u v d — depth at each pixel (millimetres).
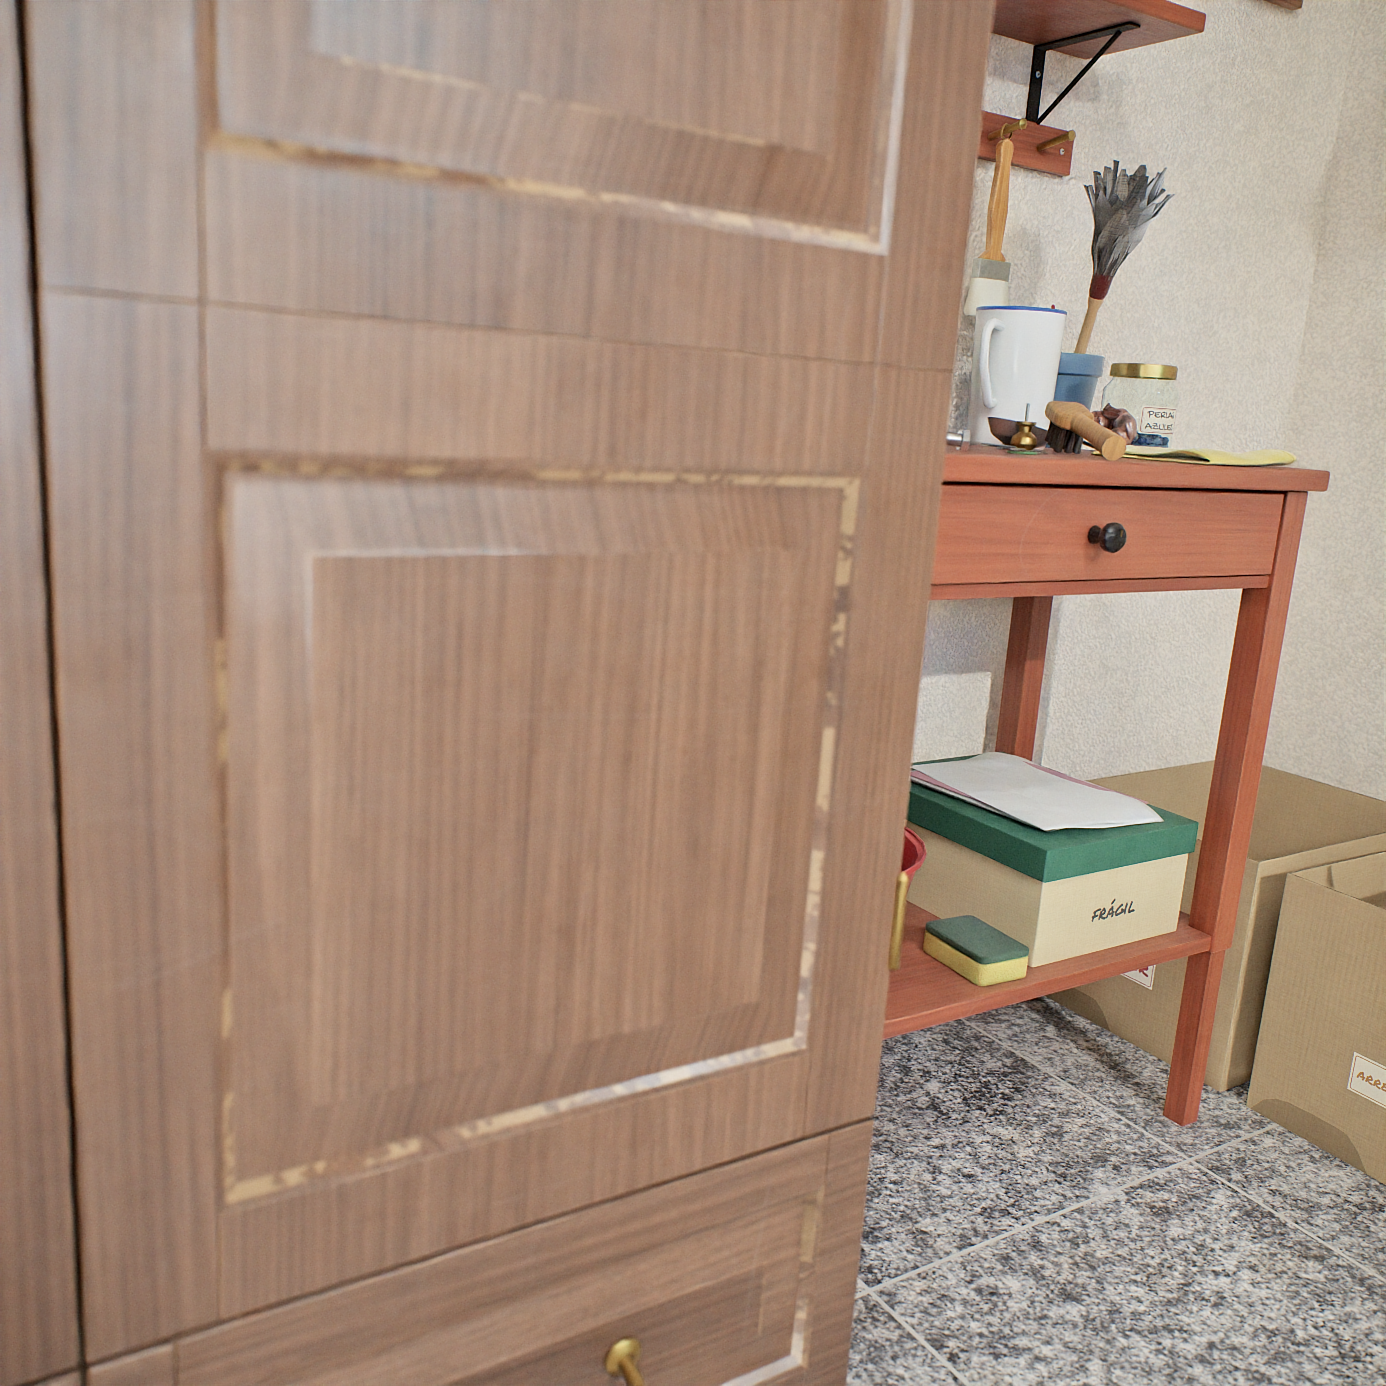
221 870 603
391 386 594
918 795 1445
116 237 520
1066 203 1590
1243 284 1801
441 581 629
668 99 637
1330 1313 1192
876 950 848
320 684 608
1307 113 1793
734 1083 806
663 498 693
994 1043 1659
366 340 583
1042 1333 1139
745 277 682
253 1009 632
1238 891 1438
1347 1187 1394
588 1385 798
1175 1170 1403
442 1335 737
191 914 598
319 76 551
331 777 621
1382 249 1792
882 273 729
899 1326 1136
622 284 644
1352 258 1828
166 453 548
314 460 584
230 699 594
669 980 761
